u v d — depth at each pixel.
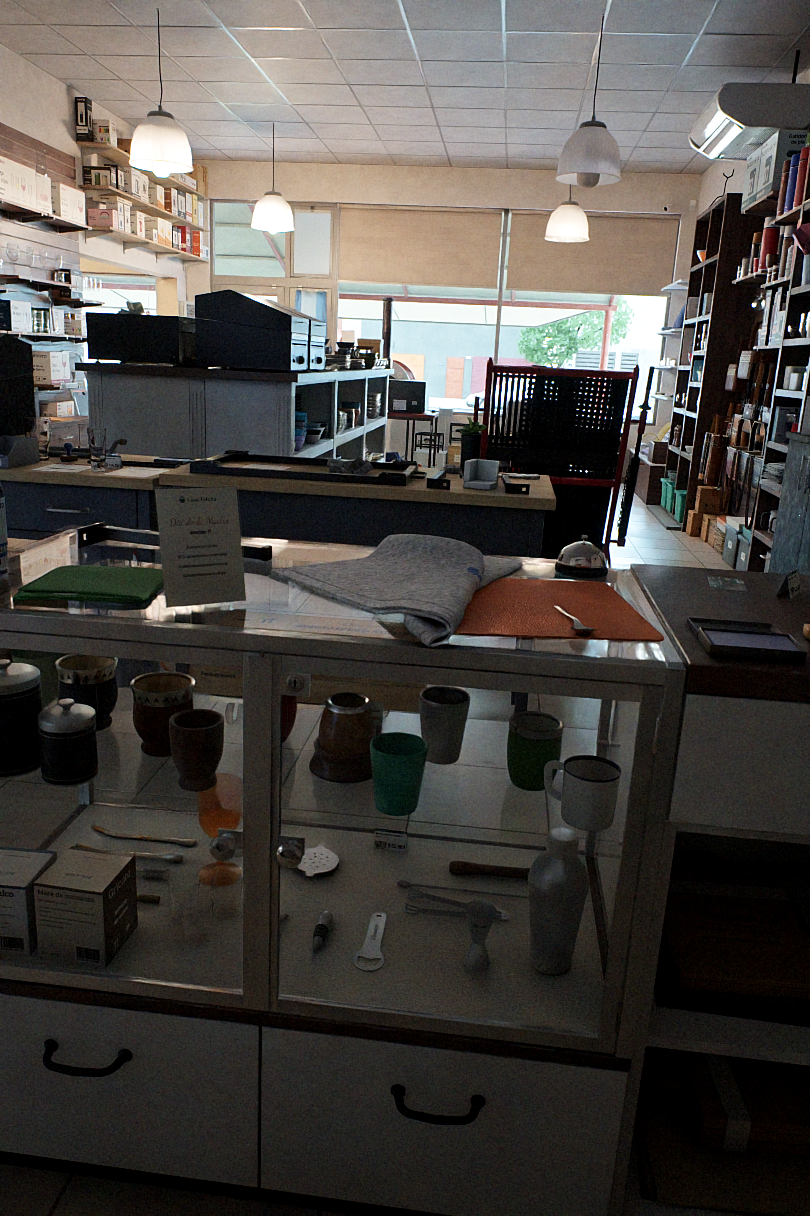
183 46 6.211
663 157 8.747
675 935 1.340
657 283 9.726
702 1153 1.367
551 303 12.540
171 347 4.382
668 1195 1.294
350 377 5.725
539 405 5.096
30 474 2.896
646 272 9.710
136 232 8.228
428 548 1.402
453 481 3.003
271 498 2.869
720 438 6.652
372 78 6.716
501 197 9.672
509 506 2.747
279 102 7.490
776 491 4.942
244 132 8.585
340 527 2.868
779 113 5.698
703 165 8.999
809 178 4.808
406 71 6.510
